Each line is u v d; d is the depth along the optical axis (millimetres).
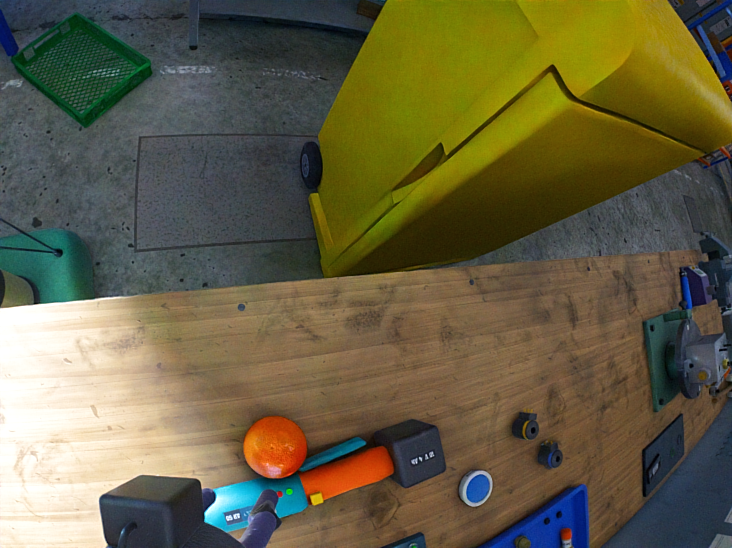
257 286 469
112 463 350
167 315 416
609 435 695
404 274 559
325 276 1427
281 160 1485
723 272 1025
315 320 490
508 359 608
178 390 403
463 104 589
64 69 1146
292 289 487
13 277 751
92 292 1069
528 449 591
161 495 107
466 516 517
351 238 1119
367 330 517
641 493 725
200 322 431
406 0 677
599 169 710
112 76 1237
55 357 348
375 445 486
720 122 524
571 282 723
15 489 286
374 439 487
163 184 1270
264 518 171
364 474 415
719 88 524
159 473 371
